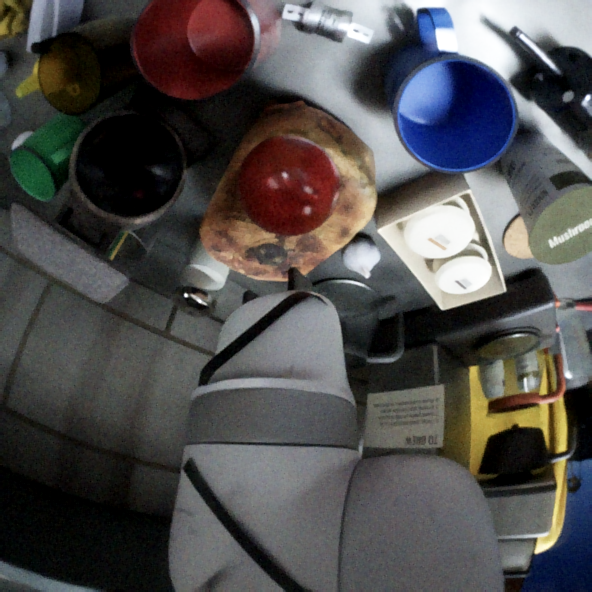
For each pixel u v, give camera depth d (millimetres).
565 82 82
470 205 261
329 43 154
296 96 202
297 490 70
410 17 118
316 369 105
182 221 371
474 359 481
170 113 210
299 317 122
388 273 405
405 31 130
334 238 225
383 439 408
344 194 186
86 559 108
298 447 80
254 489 70
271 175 126
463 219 236
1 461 168
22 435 207
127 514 244
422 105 182
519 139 169
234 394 92
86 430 275
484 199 251
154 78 130
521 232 265
